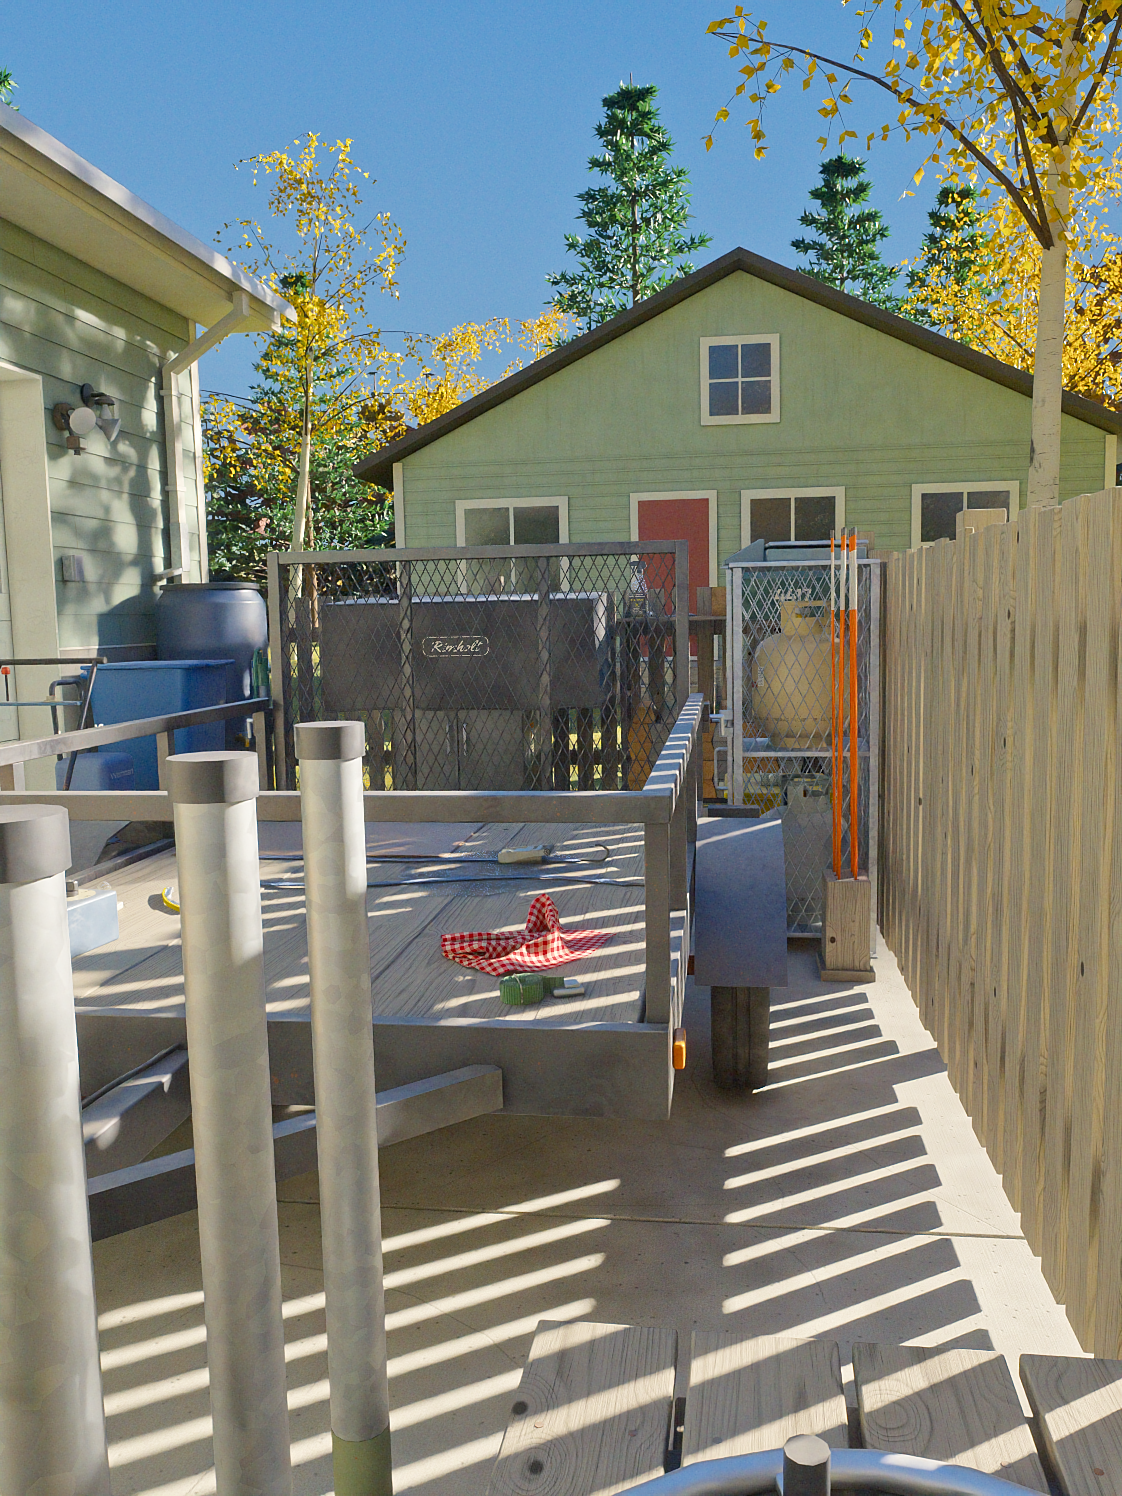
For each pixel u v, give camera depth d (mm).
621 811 1422
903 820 3111
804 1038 2850
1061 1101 1622
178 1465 1436
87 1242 522
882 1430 983
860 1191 2088
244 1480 734
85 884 2410
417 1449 1457
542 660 3324
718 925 2288
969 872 2248
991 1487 881
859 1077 2603
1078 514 1531
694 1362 1080
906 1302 1747
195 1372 1617
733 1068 2395
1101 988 1464
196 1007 702
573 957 1805
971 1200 2046
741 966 2257
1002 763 1970
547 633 3315
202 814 686
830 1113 2419
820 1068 2660
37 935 491
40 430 5155
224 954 697
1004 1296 1756
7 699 4447
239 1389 727
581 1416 1010
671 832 2037
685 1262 1871
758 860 2365
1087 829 1500
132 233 5176
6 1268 498
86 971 1788
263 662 5460
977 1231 1943
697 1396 1032
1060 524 1649
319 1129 935
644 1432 988
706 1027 2942
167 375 6247
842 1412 1007
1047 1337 1653
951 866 2432
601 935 1927
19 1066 490
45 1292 503
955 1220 1980
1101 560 1437
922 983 2808
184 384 6554
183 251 5642
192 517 6652
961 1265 1843
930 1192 2078
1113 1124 1399
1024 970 1852
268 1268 731
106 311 5732
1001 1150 2017
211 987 698
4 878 479
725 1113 2431
